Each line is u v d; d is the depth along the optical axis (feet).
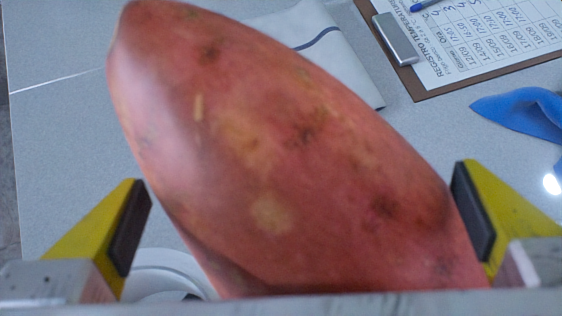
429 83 1.497
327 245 0.309
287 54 0.342
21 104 1.502
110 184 1.352
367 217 0.317
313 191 0.306
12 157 5.176
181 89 0.303
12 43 1.636
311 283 0.313
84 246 0.308
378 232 0.319
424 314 0.203
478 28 1.612
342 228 0.310
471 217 0.326
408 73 1.524
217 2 1.719
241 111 0.303
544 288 0.211
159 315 0.215
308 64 0.351
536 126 1.415
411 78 1.513
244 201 0.306
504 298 0.206
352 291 0.313
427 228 0.338
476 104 1.458
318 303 0.212
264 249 0.312
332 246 0.309
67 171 1.376
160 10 0.325
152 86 0.308
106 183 1.354
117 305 0.223
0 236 4.715
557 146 1.388
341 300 0.212
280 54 0.335
